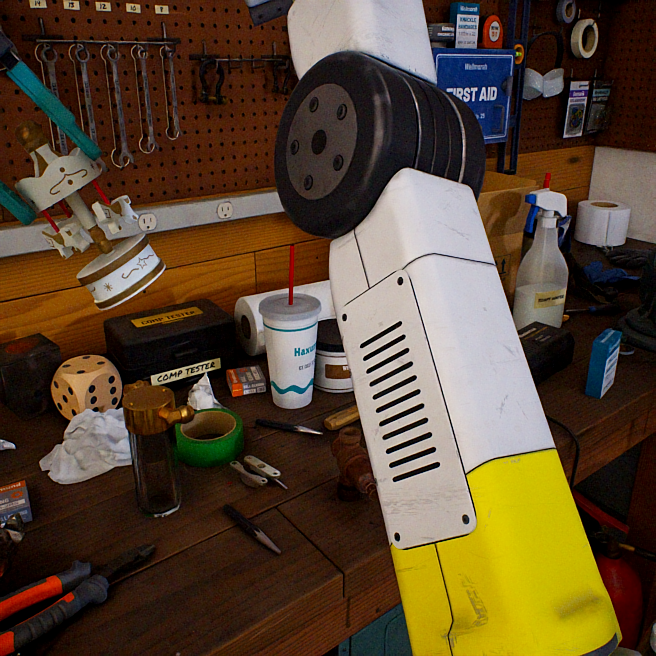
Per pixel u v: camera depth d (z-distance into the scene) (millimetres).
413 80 365
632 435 1150
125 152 1103
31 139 588
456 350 310
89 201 1113
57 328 1141
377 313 339
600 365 1044
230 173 1268
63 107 560
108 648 610
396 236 332
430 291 319
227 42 1214
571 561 303
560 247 1783
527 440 319
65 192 586
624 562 1400
